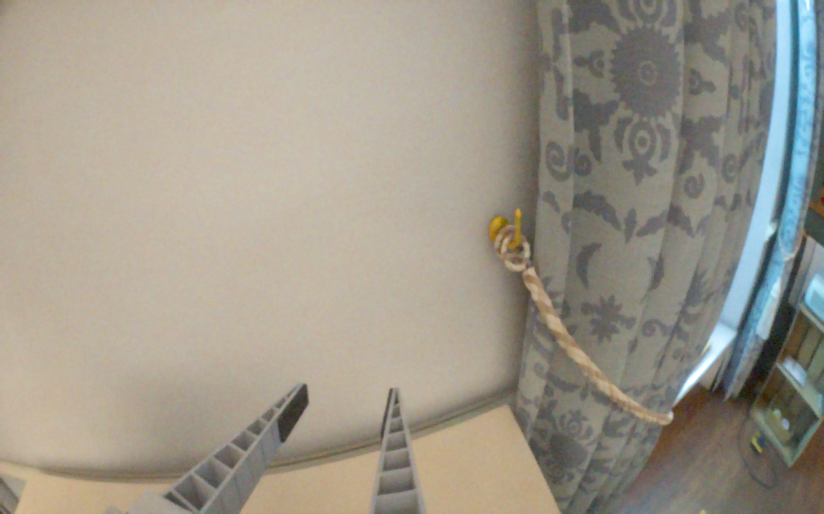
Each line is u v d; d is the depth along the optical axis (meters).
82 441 0.336
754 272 0.784
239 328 0.332
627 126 0.216
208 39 0.209
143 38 0.185
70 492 0.294
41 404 0.280
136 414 0.343
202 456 0.403
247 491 0.085
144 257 0.267
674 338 0.310
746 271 0.825
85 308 0.261
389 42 0.254
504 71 0.286
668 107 0.184
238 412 0.381
